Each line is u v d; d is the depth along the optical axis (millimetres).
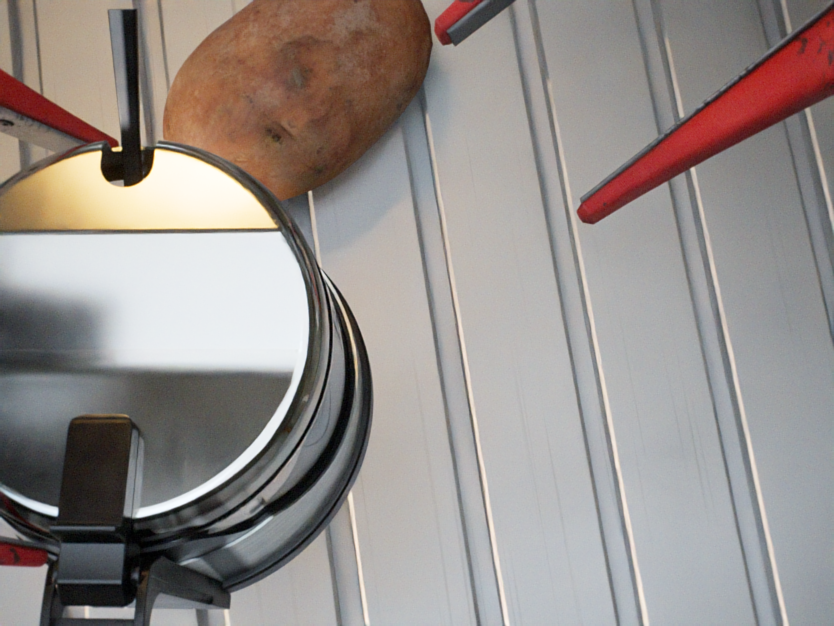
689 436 582
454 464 580
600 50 624
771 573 571
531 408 585
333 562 570
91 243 345
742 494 588
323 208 606
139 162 354
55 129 356
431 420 583
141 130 614
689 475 578
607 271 599
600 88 620
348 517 585
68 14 627
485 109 617
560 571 568
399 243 602
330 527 584
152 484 329
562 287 610
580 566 569
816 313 595
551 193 621
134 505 328
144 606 323
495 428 583
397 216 605
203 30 626
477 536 584
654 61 636
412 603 565
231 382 336
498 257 601
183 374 337
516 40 627
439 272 611
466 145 613
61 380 339
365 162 611
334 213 605
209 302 340
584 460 580
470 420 593
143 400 336
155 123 628
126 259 343
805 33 341
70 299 343
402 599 565
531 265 600
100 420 329
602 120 616
